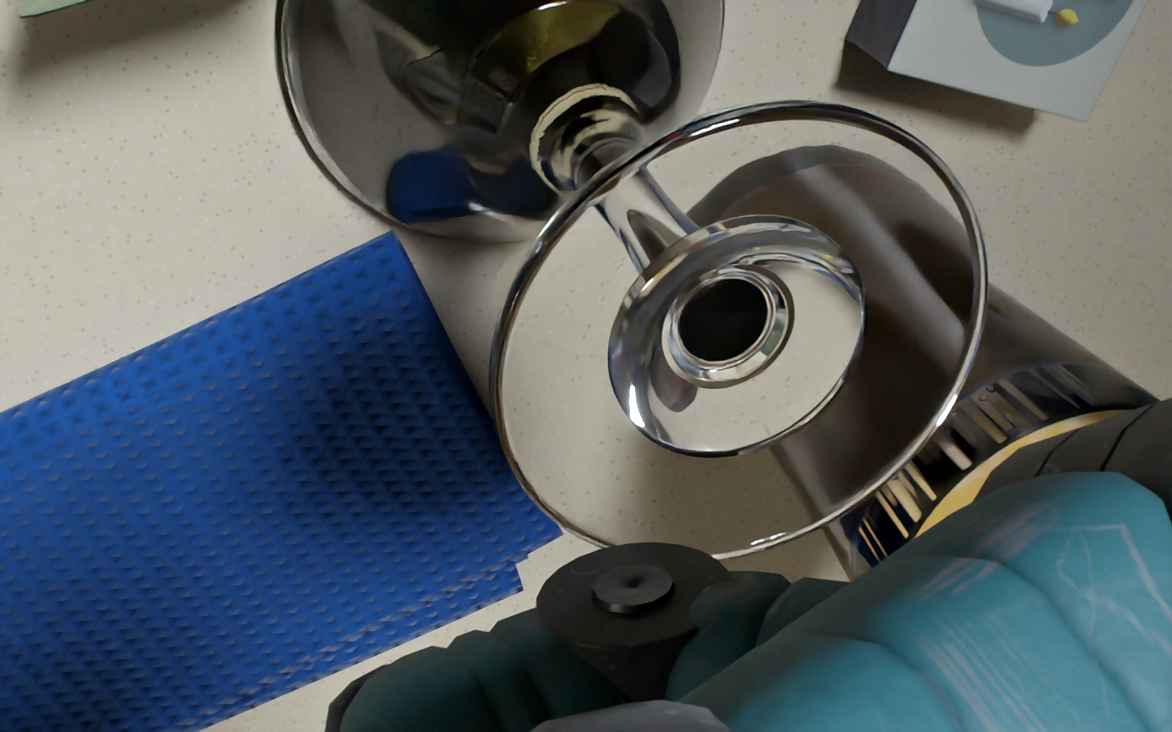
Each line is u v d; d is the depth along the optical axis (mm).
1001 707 56
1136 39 395
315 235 356
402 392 371
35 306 345
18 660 381
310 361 358
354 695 100
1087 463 69
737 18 358
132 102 326
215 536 379
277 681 413
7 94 318
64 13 312
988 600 58
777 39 364
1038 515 62
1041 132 402
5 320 344
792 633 65
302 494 380
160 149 334
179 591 384
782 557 458
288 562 390
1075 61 363
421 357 367
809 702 55
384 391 370
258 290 359
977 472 306
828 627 62
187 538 376
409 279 353
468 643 100
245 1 322
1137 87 403
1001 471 77
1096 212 422
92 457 355
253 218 349
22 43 313
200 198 342
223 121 334
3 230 333
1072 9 355
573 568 106
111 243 342
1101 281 436
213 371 351
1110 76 399
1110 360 454
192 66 326
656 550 107
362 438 376
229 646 399
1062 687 56
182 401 353
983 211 410
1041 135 402
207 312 358
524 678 96
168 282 351
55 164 329
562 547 430
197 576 384
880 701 55
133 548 373
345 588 400
